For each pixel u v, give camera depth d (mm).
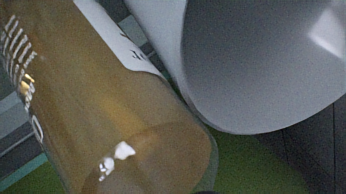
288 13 233
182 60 144
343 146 937
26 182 936
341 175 1042
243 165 864
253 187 850
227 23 238
